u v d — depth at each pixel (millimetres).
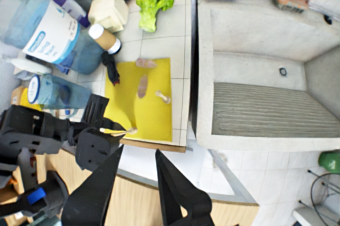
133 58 340
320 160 755
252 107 362
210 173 1090
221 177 1062
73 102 390
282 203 862
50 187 310
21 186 351
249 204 221
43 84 326
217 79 537
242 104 375
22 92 436
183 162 916
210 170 1092
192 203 58
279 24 270
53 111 422
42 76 469
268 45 396
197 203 59
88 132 115
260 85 487
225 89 475
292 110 323
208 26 294
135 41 342
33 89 311
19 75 453
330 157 635
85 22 377
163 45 320
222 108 374
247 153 1019
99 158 108
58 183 348
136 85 331
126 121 332
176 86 306
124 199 288
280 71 461
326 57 277
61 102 410
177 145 305
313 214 609
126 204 286
